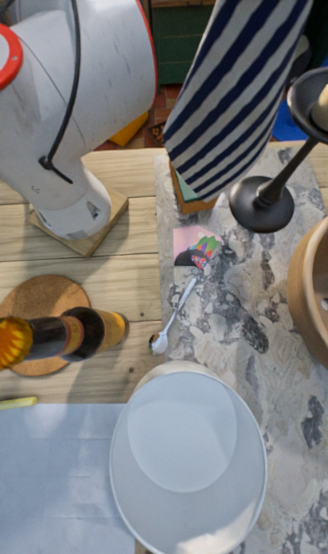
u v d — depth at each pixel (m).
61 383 0.299
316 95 0.220
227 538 0.195
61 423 0.284
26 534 0.252
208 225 0.365
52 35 0.166
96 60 0.184
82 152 0.238
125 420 0.263
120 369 0.303
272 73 0.145
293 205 0.362
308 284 0.204
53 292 0.323
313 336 0.202
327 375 0.297
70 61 0.175
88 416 0.286
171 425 0.277
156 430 0.275
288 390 0.292
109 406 0.290
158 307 0.328
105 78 0.195
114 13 0.180
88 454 0.274
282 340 0.310
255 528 0.251
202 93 0.161
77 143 0.219
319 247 0.286
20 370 0.293
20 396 0.294
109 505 0.259
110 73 0.196
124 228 0.367
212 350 0.307
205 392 0.287
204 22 1.159
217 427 0.276
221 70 0.145
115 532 0.252
